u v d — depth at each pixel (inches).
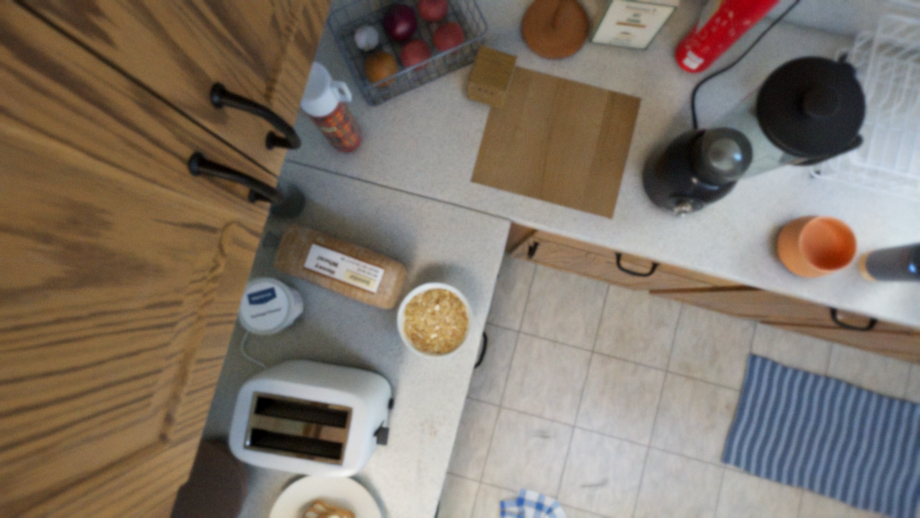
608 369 73.24
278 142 17.59
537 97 39.42
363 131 39.25
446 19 39.89
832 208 38.69
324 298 38.21
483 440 72.45
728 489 71.83
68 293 10.62
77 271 10.70
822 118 23.57
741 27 32.98
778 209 38.69
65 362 11.06
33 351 10.14
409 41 37.78
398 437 37.36
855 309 38.19
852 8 36.93
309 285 38.29
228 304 18.10
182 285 14.83
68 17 8.95
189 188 13.82
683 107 39.36
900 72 39.54
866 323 46.31
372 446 31.63
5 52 8.05
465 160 39.05
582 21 39.35
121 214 11.74
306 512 35.72
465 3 40.09
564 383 73.09
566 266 63.02
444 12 38.42
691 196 34.04
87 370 11.81
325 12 19.77
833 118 23.97
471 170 38.98
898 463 71.86
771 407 72.53
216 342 17.95
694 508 71.63
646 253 38.47
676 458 72.19
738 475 71.99
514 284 74.26
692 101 39.23
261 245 38.54
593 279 69.02
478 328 38.00
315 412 32.57
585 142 39.12
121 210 11.73
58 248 10.06
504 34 39.87
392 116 39.35
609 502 71.71
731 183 32.93
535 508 71.55
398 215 38.71
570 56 39.71
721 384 73.03
